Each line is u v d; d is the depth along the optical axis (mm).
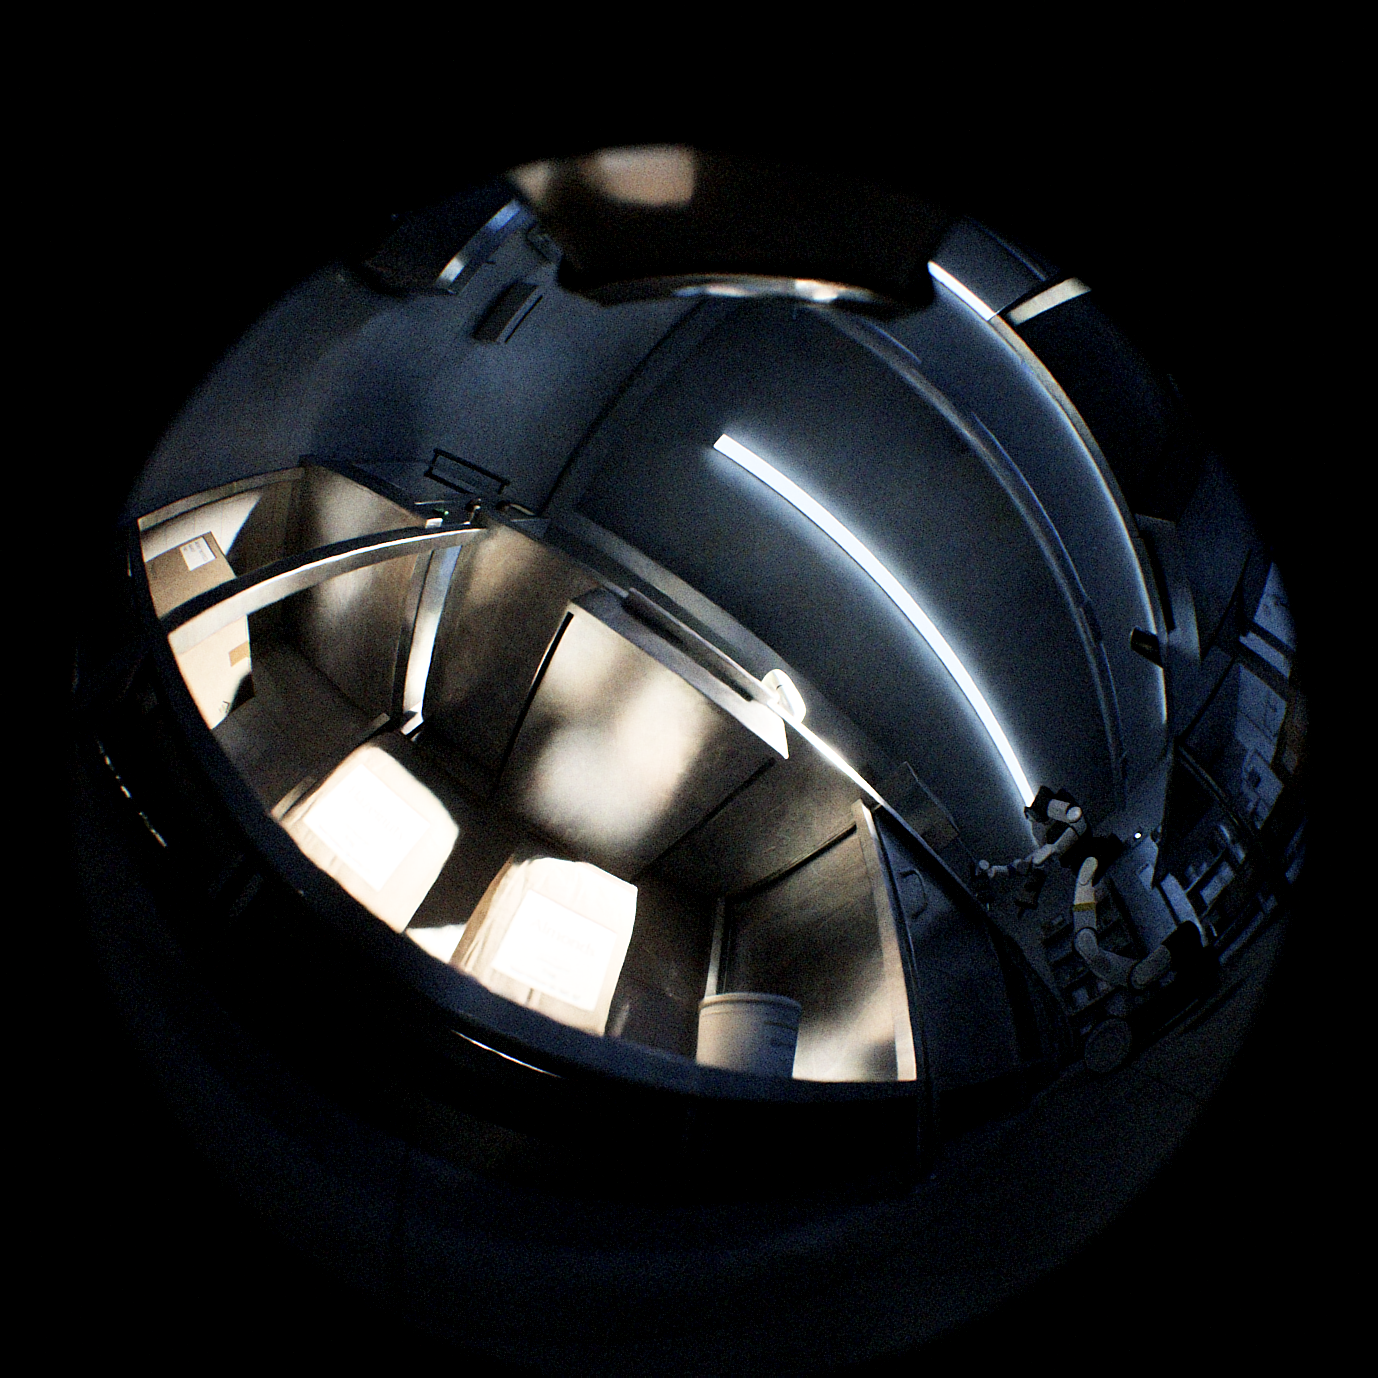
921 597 2055
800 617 2352
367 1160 78
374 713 806
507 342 566
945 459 1392
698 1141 579
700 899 1224
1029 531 1364
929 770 2872
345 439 418
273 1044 123
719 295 96
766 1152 657
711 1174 445
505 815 968
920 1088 315
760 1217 196
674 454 1786
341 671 732
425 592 645
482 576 662
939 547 1802
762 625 2440
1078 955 733
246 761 456
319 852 301
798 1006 481
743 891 1151
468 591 686
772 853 1028
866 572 2058
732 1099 212
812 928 822
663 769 711
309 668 718
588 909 534
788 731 788
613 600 626
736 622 2292
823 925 797
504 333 461
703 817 807
